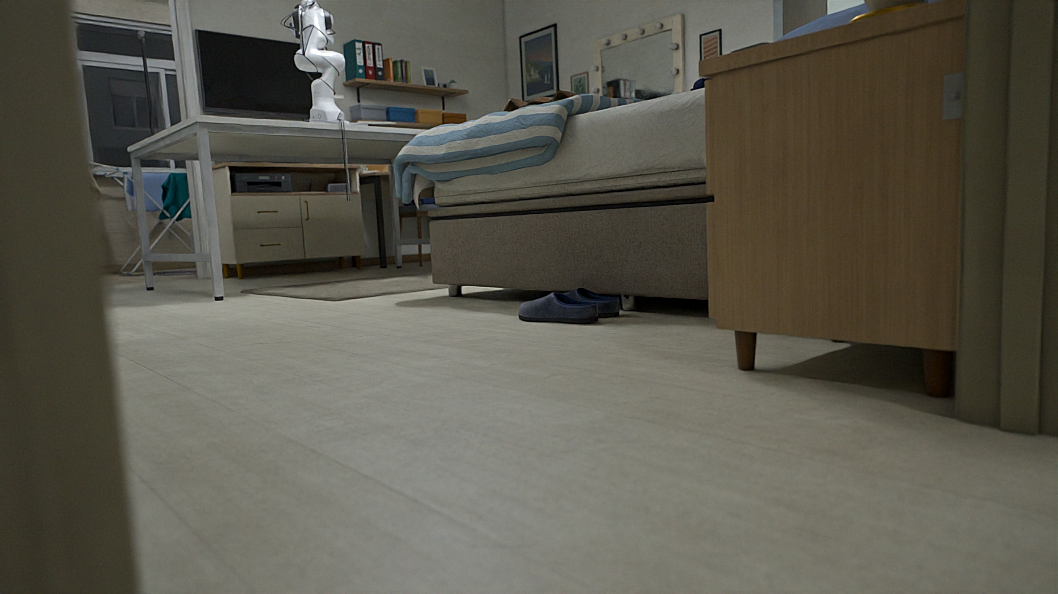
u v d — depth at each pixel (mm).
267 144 4075
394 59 6028
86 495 292
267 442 985
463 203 2780
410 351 1665
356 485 800
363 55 5618
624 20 5673
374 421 1066
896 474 757
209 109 5025
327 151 4555
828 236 1117
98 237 290
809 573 559
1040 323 845
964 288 908
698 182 1946
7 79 268
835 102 1085
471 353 1600
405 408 1135
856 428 921
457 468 840
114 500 299
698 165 1897
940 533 617
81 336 288
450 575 583
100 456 294
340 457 903
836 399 1066
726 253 1260
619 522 669
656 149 1993
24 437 196
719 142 1246
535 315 2058
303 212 5137
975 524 632
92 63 6772
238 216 4839
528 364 1443
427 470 838
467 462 860
